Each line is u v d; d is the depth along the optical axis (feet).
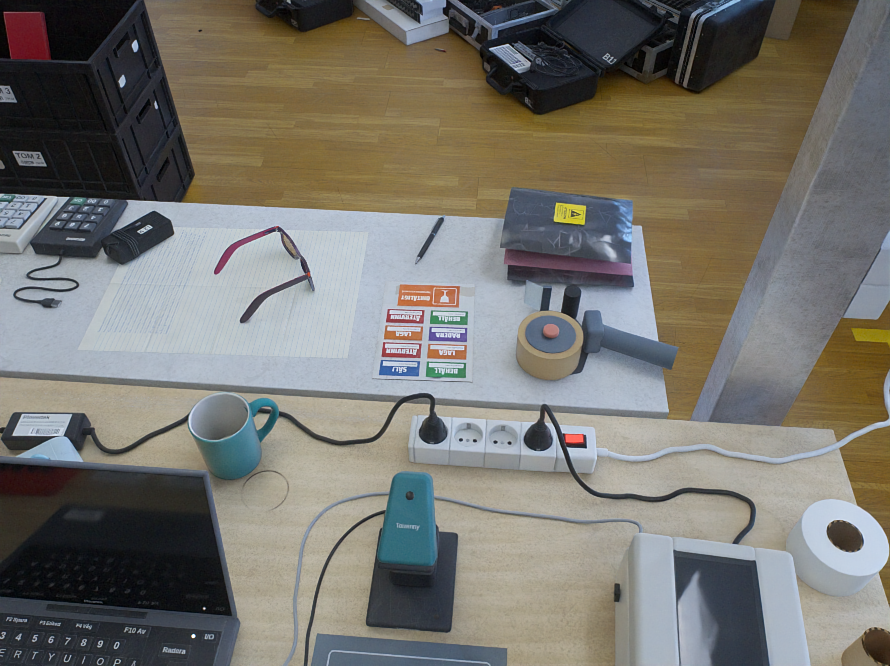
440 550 3.036
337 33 11.255
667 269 7.786
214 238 4.391
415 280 4.160
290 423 3.509
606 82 10.318
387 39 11.131
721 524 3.167
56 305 3.995
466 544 3.103
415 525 2.581
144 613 2.827
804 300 3.101
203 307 4.013
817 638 2.845
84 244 4.214
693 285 7.628
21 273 4.189
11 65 6.472
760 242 8.079
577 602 2.939
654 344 3.651
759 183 8.787
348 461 3.371
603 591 2.970
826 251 2.903
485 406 3.634
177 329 3.906
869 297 3.059
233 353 3.796
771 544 3.106
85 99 6.703
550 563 3.048
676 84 10.292
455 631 2.862
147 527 2.567
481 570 3.027
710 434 3.475
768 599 2.512
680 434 3.475
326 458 3.381
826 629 2.868
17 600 2.849
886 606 2.929
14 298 4.056
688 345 7.081
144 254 4.296
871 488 6.050
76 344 3.835
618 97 10.056
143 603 2.796
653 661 2.376
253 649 2.813
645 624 2.455
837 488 3.284
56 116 6.858
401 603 2.888
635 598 2.528
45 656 2.724
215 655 2.736
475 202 8.524
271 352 3.802
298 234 4.417
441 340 3.850
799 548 2.961
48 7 7.389
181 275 4.180
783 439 3.457
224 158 9.086
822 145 2.614
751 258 7.906
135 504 2.510
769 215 8.389
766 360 3.389
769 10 10.091
